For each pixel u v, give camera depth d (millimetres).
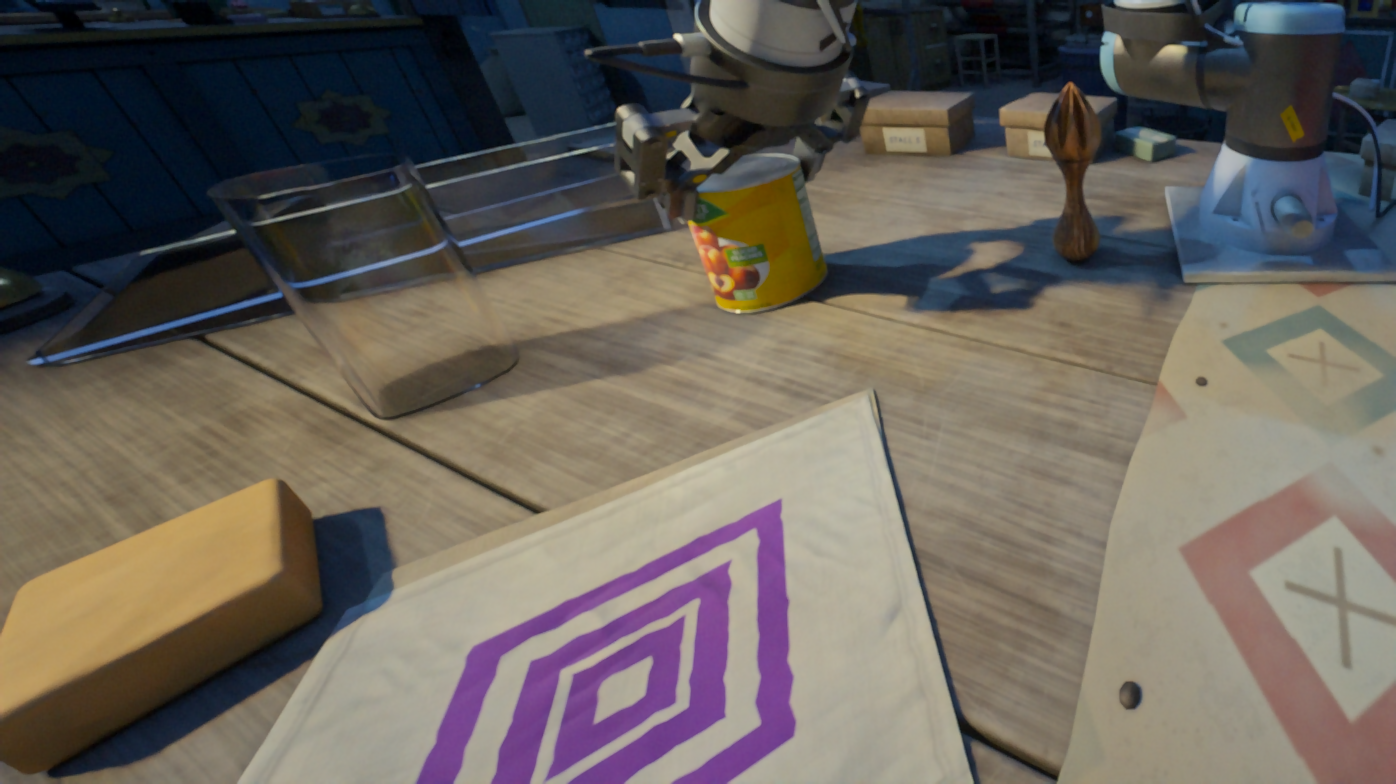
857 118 383
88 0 1620
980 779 155
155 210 1748
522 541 219
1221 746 161
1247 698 172
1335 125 3010
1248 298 388
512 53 3223
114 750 161
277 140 1948
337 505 236
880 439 268
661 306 380
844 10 266
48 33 1551
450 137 2355
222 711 170
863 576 206
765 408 290
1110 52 483
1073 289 402
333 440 269
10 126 1534
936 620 194
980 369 319
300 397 297
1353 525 227
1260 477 248
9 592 203
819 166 406
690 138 310
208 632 174
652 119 270
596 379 311
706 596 199
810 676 177
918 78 3574
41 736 153
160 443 268
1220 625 191
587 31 3662
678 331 353
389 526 227
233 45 1838
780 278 373
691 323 361
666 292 397
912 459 259
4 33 1518
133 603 175
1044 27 4967
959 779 154
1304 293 395
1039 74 4959
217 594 177
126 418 283
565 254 452
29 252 1576
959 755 159
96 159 1650
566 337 347
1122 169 656
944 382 308
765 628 190
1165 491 242
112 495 241
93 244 1655
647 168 277
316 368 319
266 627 183
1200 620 193
